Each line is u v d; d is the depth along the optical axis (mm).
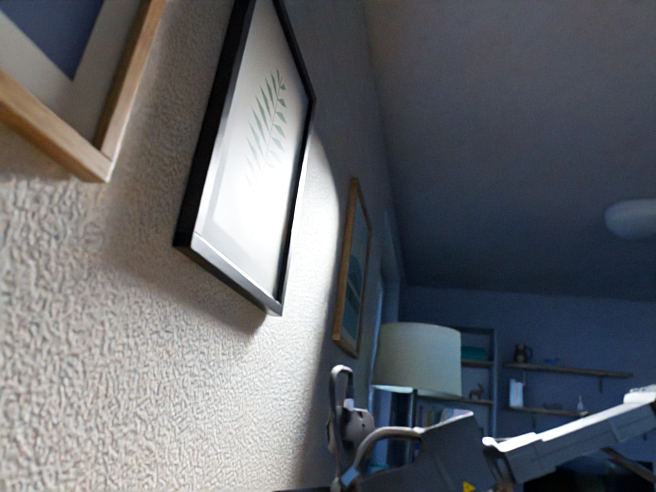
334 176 1251
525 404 4065
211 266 548
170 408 509
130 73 380
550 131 2059
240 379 696
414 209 2989
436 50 1702
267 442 826
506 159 2316
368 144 1804
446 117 2065
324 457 1297
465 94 1906
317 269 1119
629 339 4081
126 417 435
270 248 754
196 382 565
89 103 351
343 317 1393
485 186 2596
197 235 503
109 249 402
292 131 836
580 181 2416
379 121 2087
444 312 4482
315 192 1068
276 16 729
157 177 467
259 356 769
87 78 347
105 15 361
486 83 1829
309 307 1064
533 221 2932
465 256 3670
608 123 1953
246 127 638
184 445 542
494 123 2060
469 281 4264
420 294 4588
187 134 518
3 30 276
